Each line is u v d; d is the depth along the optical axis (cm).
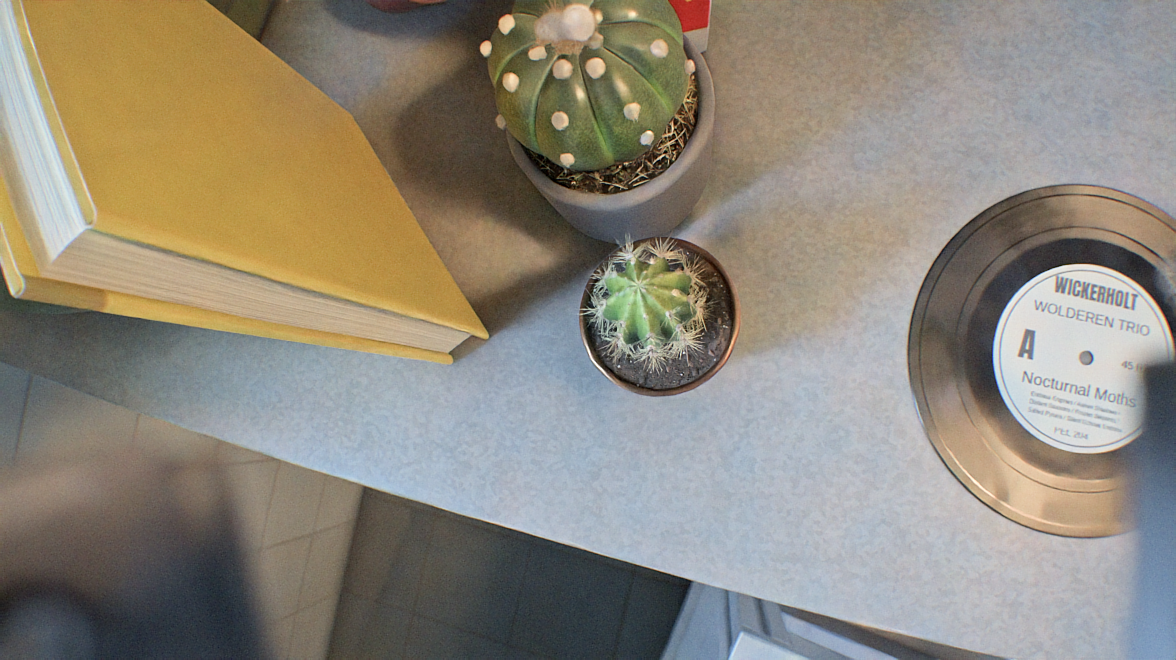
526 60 22.2
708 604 104.5
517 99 22.7
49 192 13.1
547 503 34.2
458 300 34.1
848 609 31.4
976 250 31.7
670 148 26.9
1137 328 30.1
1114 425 29.9
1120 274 30.4
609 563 122.4
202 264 16.4
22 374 57.6
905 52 33.2
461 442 35.3
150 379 38.9
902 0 33.4
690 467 33.2
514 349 35.2
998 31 32.4
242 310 19.4
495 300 35.6
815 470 32.2
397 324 27.9
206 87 20.9
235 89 23.3
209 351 38.3
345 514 126.4
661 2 22.4
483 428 35.1
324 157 28.4
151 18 19.9
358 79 38.1
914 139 32.7
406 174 37.1
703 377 27.6
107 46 16.2
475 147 36.5
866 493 31.8
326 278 20.9
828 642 91.6
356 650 129.0
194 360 38.4
